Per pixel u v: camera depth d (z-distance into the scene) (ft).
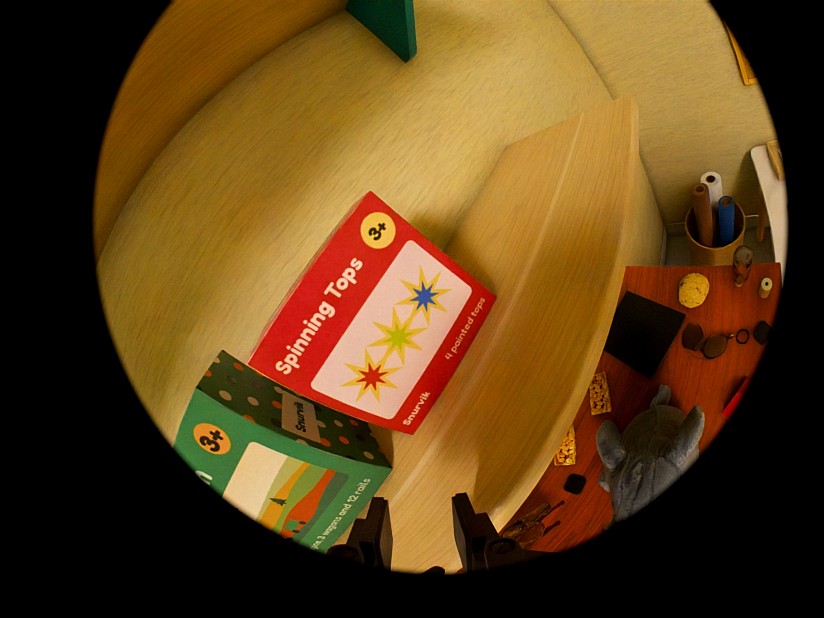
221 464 0.239
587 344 0.372
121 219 0.414
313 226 0.801
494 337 0.548
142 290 0.448
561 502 0.796
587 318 0.406
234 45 0.523
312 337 0.407
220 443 0.258
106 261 0.357
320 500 0.327
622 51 2.025
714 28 1.044
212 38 0.416
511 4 1.609
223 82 0.610
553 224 0.650
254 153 0.705
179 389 0.460
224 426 0.276
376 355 0.465
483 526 0.176
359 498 0.375
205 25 0.355
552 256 0.580
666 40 1.577
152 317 0.457
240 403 0.334
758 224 1.814
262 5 0.484
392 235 0.501
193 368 0.514
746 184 1.863
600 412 1.061
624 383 1.118
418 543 0.241
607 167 0.611
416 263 0.524
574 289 0.471
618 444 0.585
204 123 0.604
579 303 0.440
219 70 0.547
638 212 2.575
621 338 1.288
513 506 0.253
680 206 3.005
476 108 1.239
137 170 0.426
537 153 0.989
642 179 2.848
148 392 0.371
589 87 2.152
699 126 1.986
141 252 0.461
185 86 0.449
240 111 0.676
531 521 0.574
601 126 0.747
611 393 1.137
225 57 0.528
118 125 0.263
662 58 1.764
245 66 0.657
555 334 0.436
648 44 1.758
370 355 0.459
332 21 0.860
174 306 0.515
